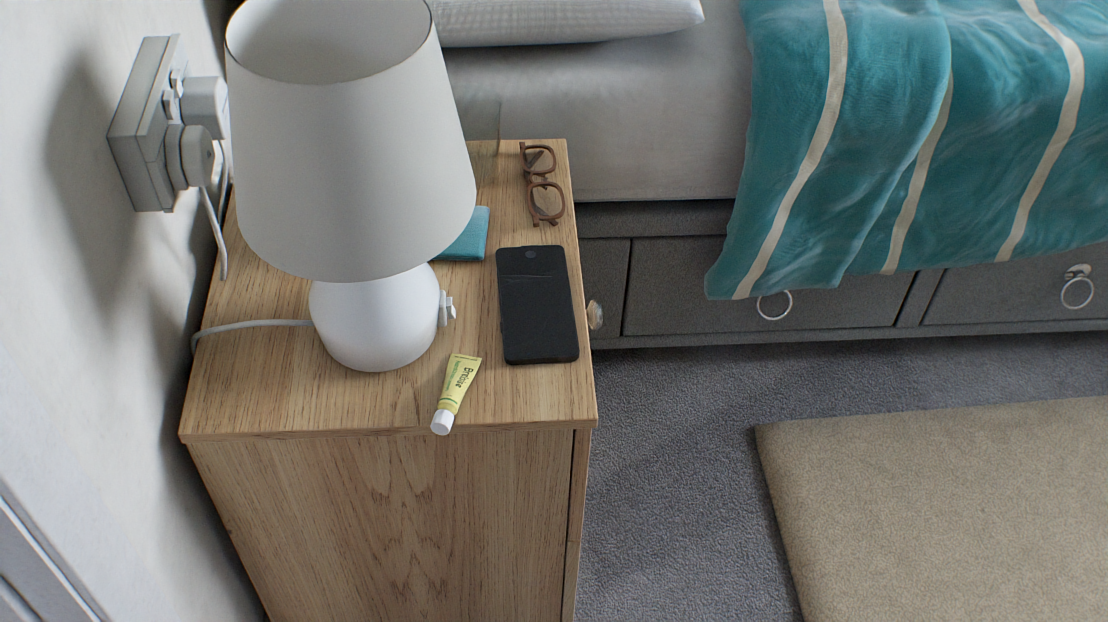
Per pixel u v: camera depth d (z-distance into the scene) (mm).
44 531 621
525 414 887
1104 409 1573
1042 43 1201
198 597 965
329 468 930
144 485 830
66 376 684
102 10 766
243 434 868
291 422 874
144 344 843
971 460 1502
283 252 744
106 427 752
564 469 958
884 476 1481
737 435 1537
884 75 1140
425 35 755
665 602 1350
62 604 687
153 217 877
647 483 1476
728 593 1361
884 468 1490
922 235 1371
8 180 606
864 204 1280
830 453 1506
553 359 921
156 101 797
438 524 1025
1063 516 1439
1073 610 1340
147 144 775
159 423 874
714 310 1516
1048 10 1262
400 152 698
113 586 719
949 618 1330
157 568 852
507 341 930
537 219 1035
